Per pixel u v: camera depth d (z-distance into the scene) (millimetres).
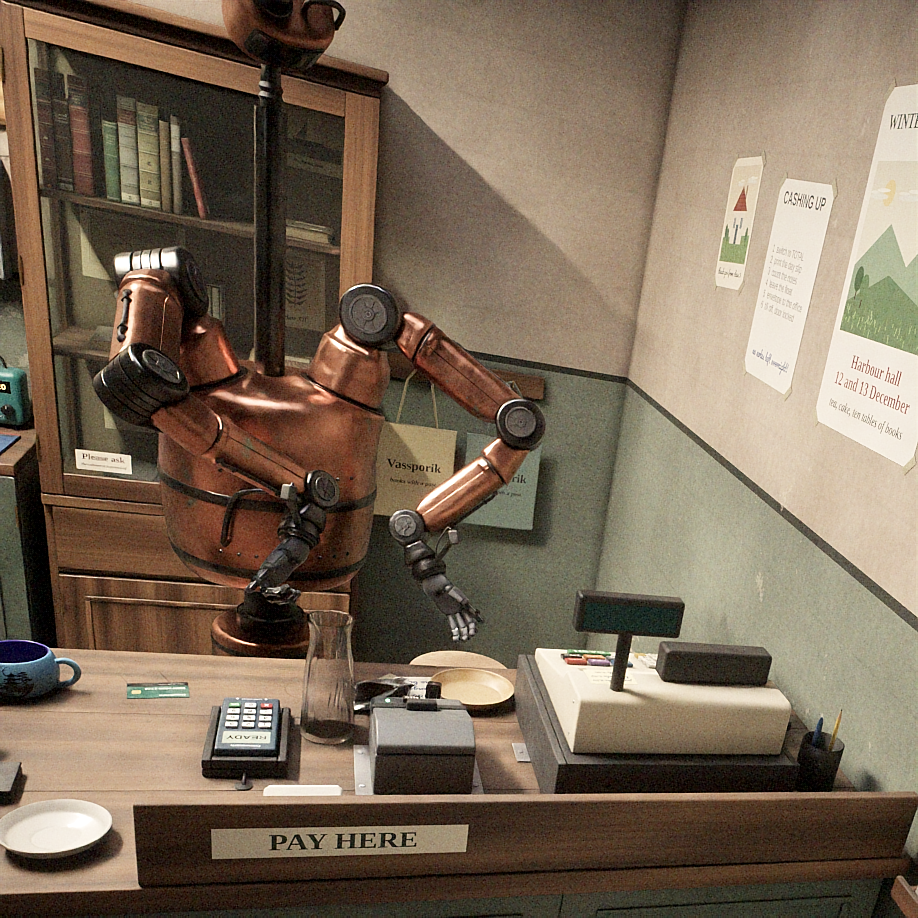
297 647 2037
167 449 1778
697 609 2658
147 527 2669
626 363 3295
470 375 1906
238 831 1215
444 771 1478
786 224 2200
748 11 2434
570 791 1509
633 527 3217
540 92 2845
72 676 1589
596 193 3021
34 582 2664
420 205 2874
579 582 3610
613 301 3187
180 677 1660
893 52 1801
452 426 3197
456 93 2776
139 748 1457
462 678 1861
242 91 2300
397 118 2756
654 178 3057
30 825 1244
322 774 1501
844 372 1939
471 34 2724
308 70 2341
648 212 3098
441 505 1922
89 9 2158
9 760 1365
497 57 2769
